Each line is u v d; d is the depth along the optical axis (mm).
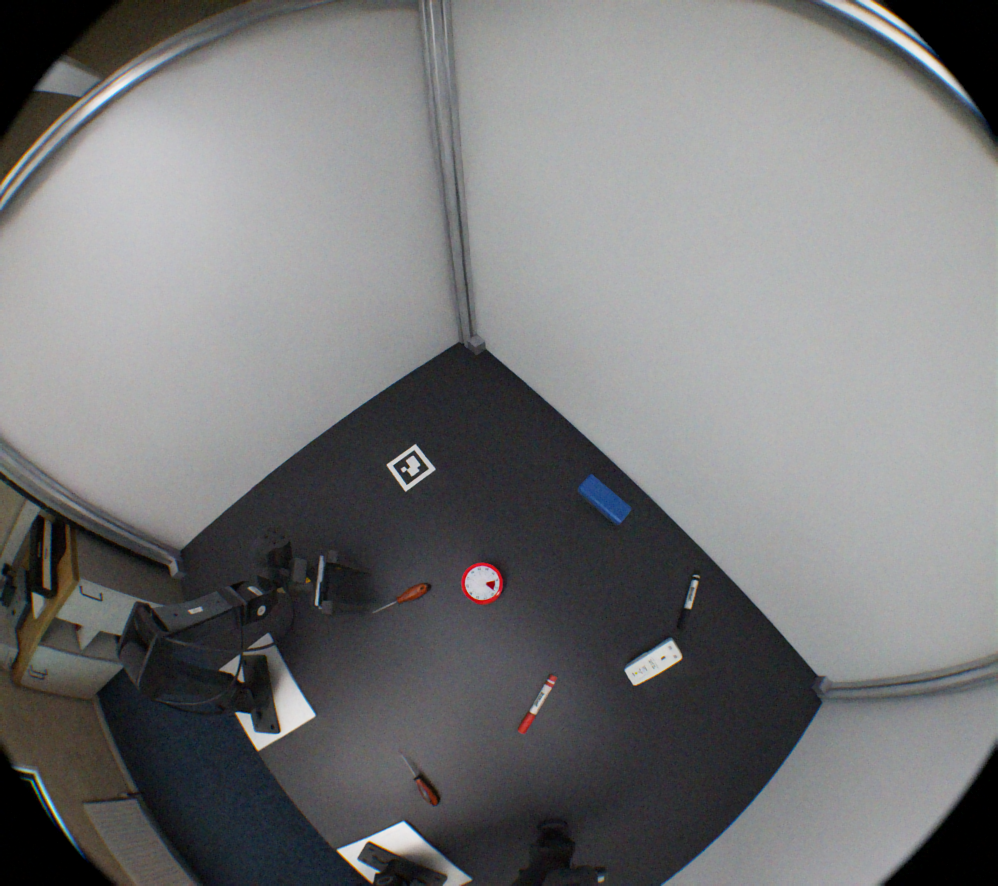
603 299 562
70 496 368
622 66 250
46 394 260
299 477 843
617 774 500
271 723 526
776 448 434
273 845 758
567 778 505
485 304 878
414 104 453
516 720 576
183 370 503
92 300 278
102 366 352
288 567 546
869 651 364
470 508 800
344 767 508
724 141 242
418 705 592
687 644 630
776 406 400
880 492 292
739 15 103
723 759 479
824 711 457
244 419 688
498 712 586
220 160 317
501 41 311
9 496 493
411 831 430
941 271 115
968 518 152
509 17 265
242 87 247
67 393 304
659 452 682
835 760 296
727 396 468
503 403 936
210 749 1015
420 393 959
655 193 360
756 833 288
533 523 780
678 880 292
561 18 231
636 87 263
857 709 357
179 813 675
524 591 709
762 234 285
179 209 321
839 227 201
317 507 804
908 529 257
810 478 399
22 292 139
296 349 682
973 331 102
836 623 438
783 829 242
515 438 885
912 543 253
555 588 709
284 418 777
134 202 249
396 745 545
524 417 914
